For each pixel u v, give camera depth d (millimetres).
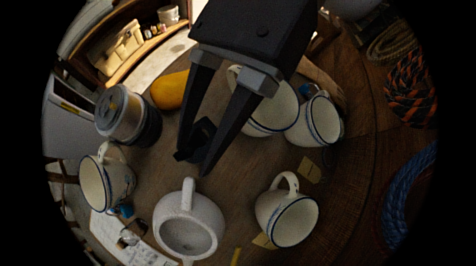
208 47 76
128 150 180
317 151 277
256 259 179
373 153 176
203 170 97
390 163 114
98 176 104
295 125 200
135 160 180
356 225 117
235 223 198
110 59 564
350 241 98
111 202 79
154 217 112
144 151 190
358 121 274
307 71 312
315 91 325
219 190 209
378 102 204
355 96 325
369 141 204
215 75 258
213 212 150
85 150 422
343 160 272
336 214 185
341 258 81
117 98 92
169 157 201
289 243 117
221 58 91
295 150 262
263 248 192
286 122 176
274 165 243
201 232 172
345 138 306
